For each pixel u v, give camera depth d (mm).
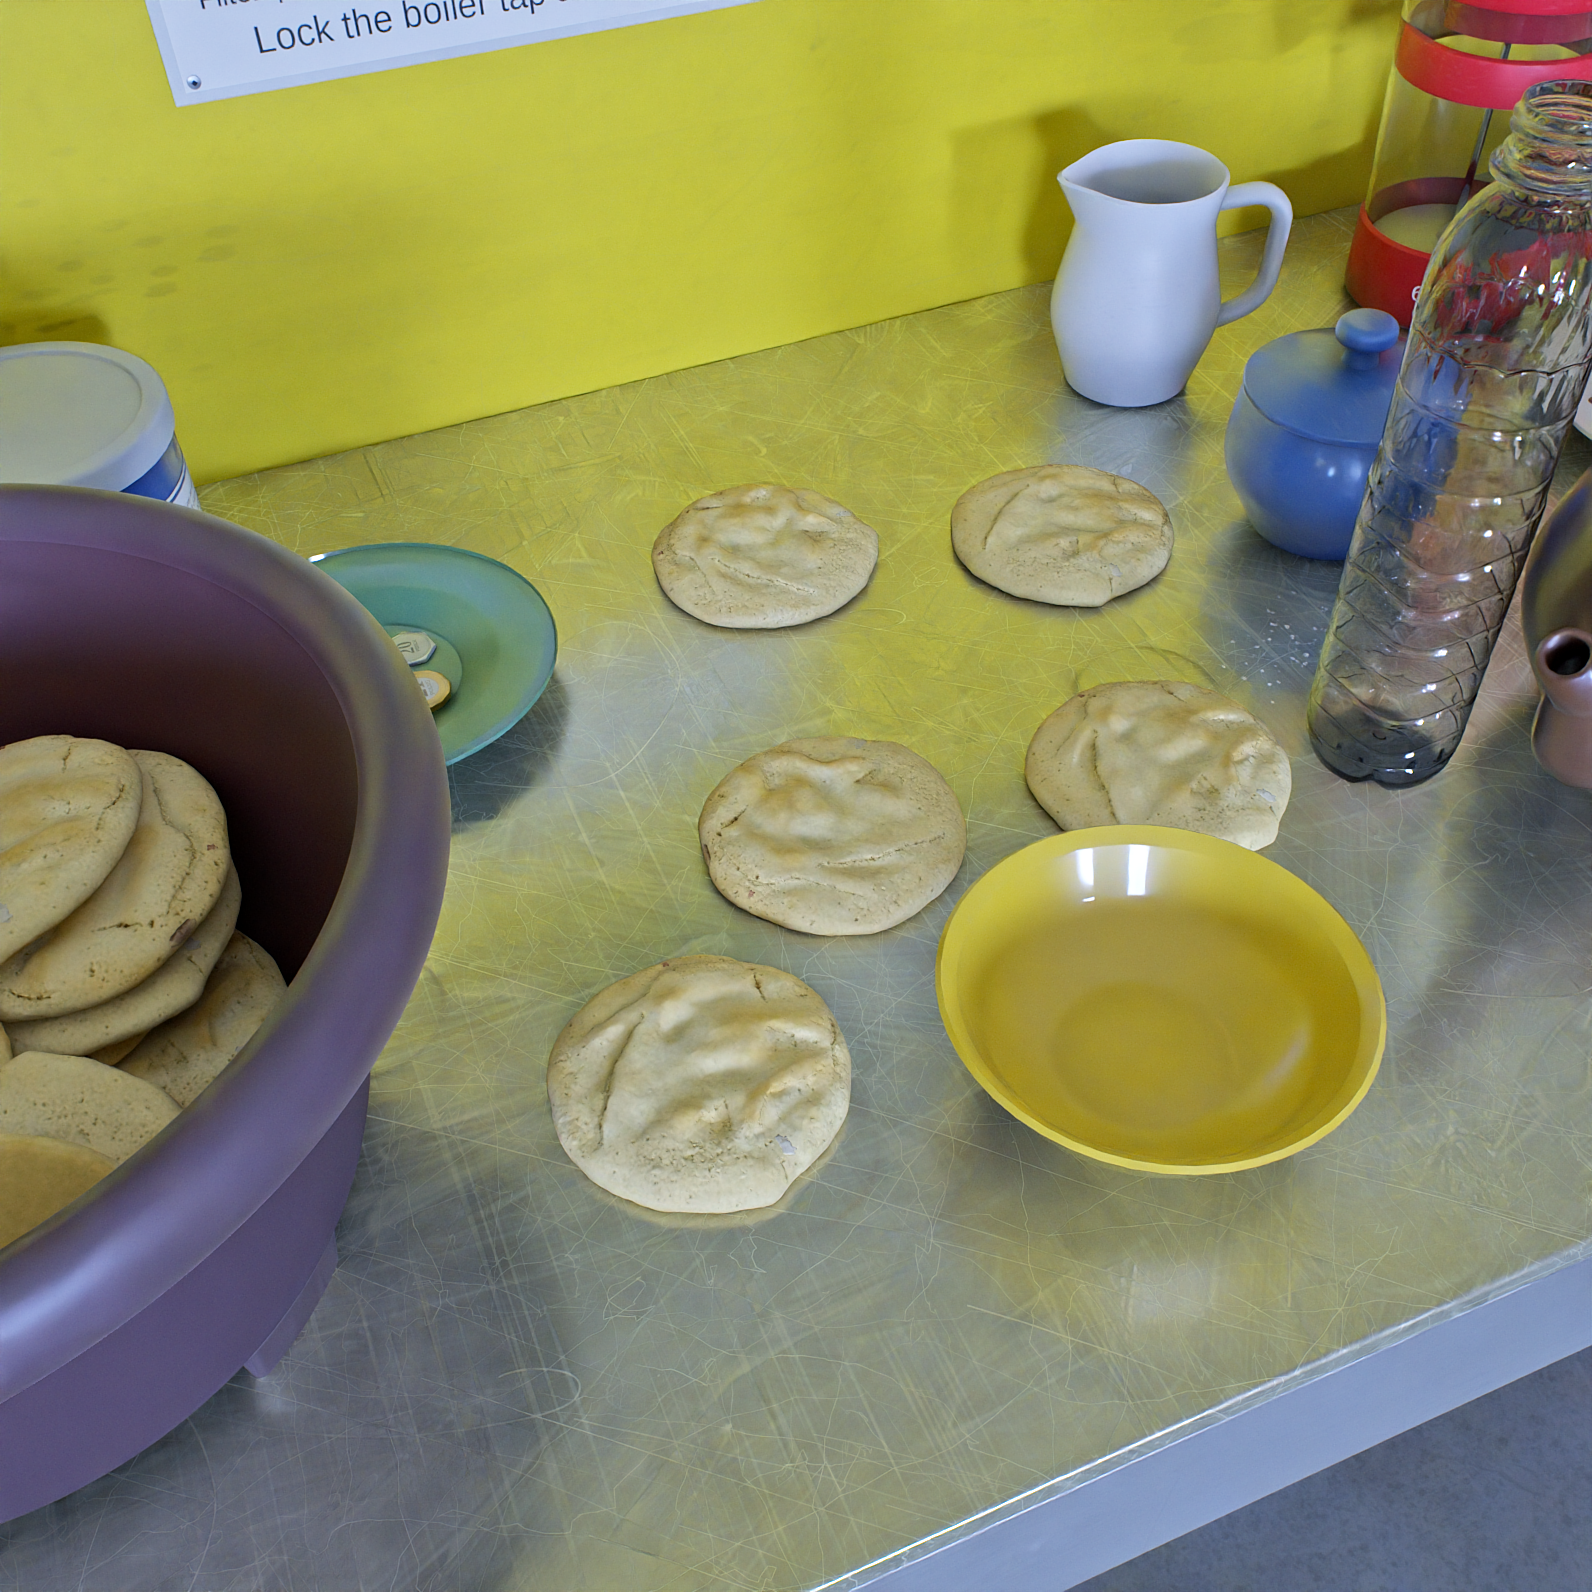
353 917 358
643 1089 501
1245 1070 502
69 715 510
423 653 655
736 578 680
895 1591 436
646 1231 482
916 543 710
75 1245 306
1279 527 679
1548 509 714
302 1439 442
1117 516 700
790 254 798
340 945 353
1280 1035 502
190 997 469
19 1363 303
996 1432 437
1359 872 572
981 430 770
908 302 843
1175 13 796
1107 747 599
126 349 703
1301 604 674
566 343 782
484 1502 428
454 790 612
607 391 802
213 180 673
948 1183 490
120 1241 309
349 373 749
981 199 820
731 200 767
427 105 686
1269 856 578
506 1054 527
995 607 678
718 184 760
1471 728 620
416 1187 494
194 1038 487
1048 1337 456
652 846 589
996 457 754
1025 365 808
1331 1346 452
